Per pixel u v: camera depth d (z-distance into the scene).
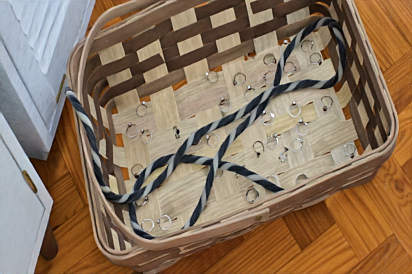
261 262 1.122
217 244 1.146
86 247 1.182
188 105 1.247
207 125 1.210
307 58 1.245
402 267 1.079
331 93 1.211
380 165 1.066
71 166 1.246
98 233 1.039
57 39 1.166
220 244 1.146
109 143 1.210
